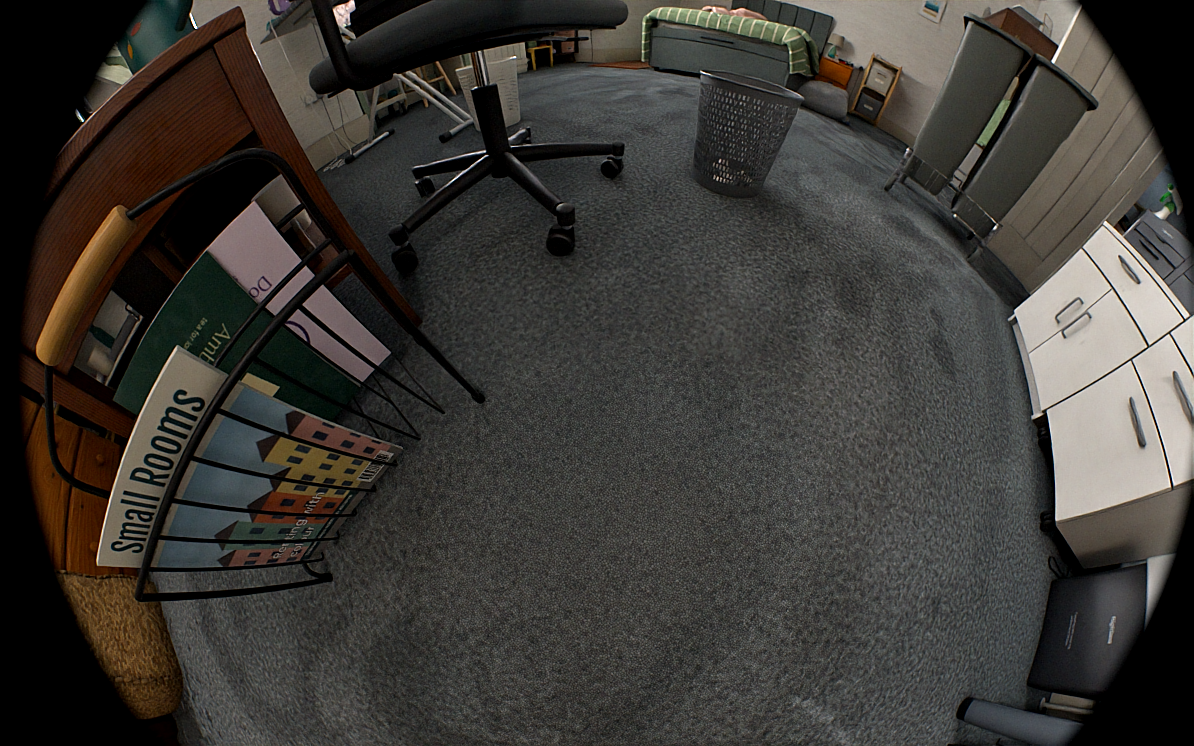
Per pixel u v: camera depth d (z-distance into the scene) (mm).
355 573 251
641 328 432
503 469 332
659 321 439
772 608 249
